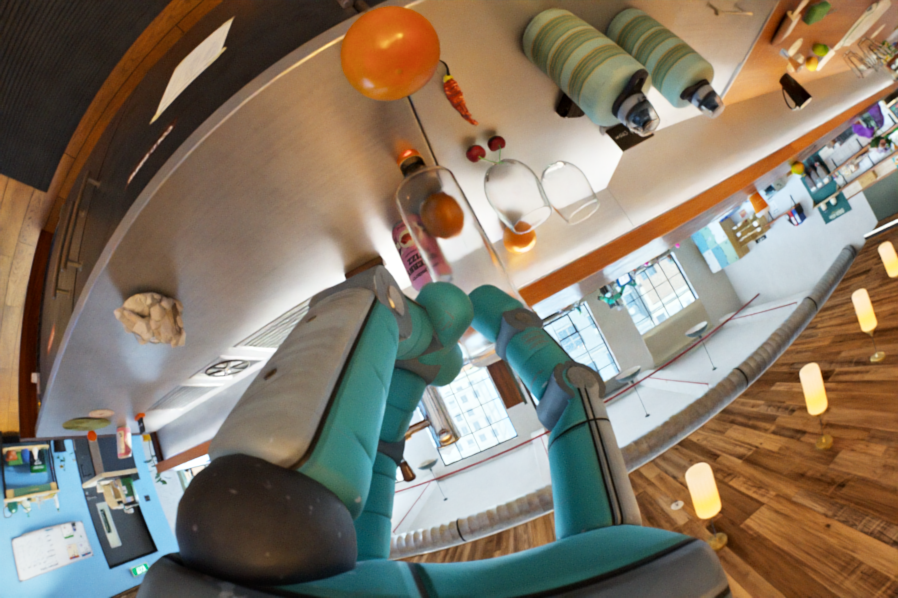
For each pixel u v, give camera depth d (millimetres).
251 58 218
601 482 55
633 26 217
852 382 799
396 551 2854
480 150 371
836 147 1896
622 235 660
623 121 214
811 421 939
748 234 4838
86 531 1326
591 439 65
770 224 4212
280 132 234
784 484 776
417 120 303
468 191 481
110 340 306
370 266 543
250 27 255
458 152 381
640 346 6504
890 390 480
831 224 2592
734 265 5878
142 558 1890
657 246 801
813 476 641
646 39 213
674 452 1900
